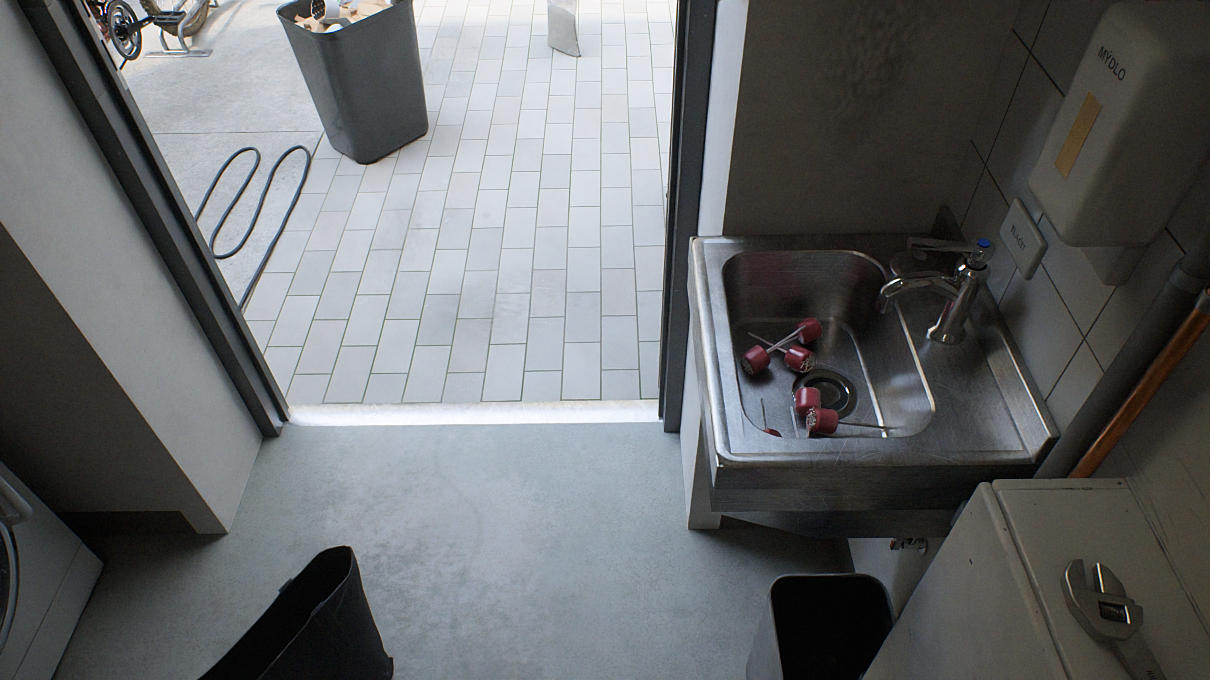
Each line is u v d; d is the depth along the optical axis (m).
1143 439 0.714
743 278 1.140
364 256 2.432
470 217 2.554
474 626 1.625
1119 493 0.723
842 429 1.049
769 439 0.891
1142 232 0.662
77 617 1.629
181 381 1.598
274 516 1.811
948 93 0.984
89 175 1.325
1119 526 0.700
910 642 0.916
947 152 1.047
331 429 1.979
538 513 1.803
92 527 1.763
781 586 1.345
